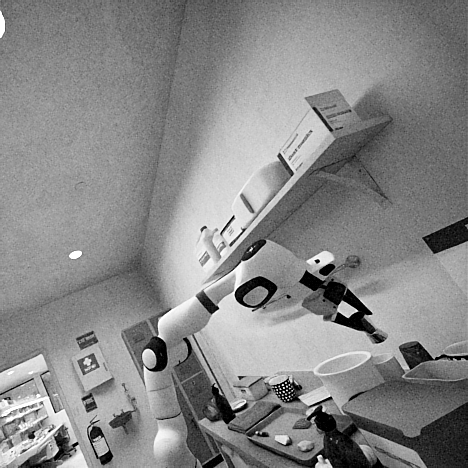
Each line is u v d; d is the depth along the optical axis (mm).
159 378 890
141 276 3525
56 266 2478
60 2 869
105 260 2878
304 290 581
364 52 627
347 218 823
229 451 1198
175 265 2347
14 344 3025
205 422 1311
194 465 853
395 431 409
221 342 2130
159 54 1171
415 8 531
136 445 2944
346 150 668
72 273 2780
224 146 1177
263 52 844
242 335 1760
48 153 1356
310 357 1243
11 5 823
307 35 717
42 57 980
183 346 890
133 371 3163
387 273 784
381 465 533
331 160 682
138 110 1378
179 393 2736
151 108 1404
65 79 1083
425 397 438
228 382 2208
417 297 740
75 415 2921
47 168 1436
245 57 908
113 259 2955
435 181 609
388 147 660
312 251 989
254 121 982
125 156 1629
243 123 1031
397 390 497
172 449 791
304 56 744
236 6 862
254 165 1068
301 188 773
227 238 1189
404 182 660
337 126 627
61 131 1280
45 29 912
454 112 541
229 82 1011
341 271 916
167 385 894
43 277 2554
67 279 2857
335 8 641
